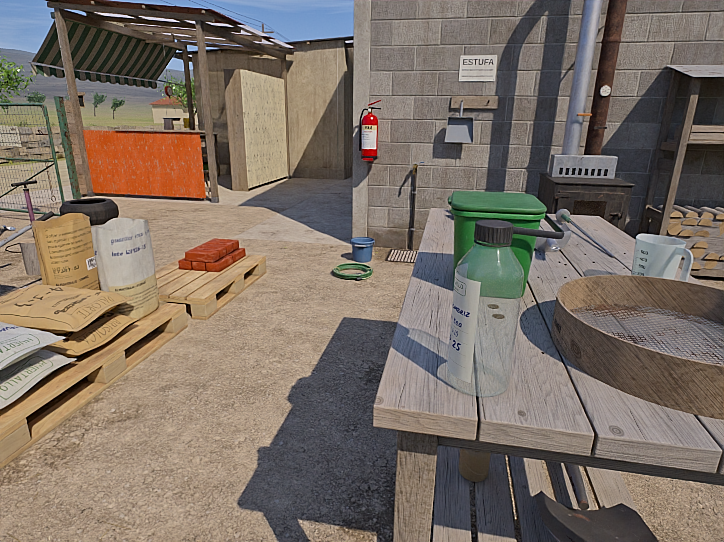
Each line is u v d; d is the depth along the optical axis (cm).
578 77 321.6
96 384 205.6
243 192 769.7
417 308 91.6
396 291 330.1
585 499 111.0
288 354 238.9
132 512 141.8
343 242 461.5
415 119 403.1
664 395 60.4
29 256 347.2
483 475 121.4
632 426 56.6
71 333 204.3
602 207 313.5
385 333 264.3
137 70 869.0
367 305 304.2
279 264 387.9
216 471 158.8
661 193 382.7
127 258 229.4
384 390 63.4
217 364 228.1
